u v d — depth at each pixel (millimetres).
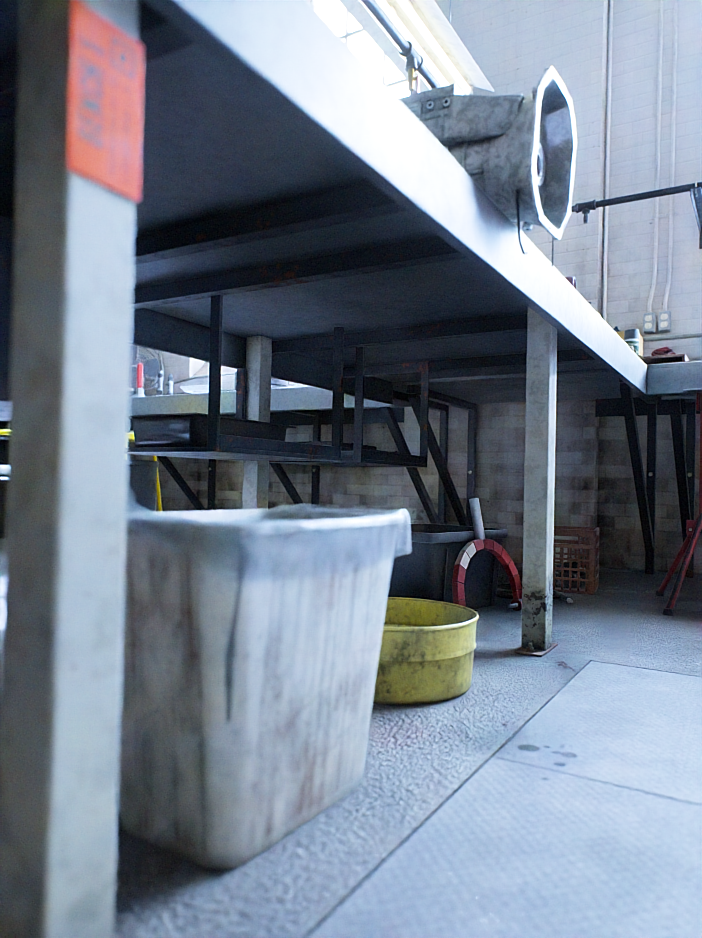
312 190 1161
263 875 742
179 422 1744
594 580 2749
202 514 1000
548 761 1068
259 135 982
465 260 1502
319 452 2019
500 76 3991
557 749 1118
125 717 812
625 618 2267
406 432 4236
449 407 4096
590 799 942
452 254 1321
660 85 3630
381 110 841
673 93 3595
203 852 754
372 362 2785
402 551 2245
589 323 1841
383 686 1315
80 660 518
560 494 3753
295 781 826
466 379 3111
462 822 868
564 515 3740
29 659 512
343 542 864
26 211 527
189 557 740
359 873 750
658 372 2707
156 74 841
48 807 498
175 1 551
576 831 853
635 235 3689
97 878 534
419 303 1865
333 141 766
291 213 1185
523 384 3195
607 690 1451
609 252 3754
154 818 795
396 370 2740
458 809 903
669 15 3636
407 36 2673
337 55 754
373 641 952
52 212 511
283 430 2024
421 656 1314
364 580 916
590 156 3721
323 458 2037
